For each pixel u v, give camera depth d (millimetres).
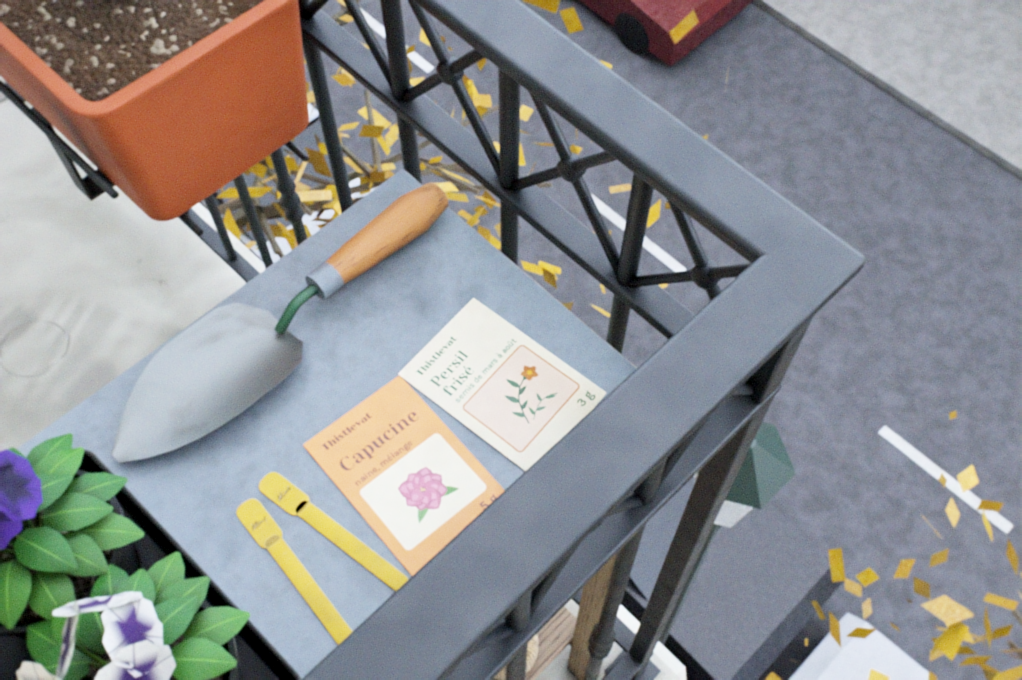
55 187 1827
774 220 604
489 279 817
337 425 757
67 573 596
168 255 1767
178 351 766
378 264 822
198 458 745
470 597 501
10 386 1652
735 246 603
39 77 709
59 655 566
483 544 513
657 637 1277
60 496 609
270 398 767
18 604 586
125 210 1807
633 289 763
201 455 746
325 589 703
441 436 753
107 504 614
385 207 848
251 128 824
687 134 633
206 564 710
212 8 773
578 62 658
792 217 605
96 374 1663
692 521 938
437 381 773
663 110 642
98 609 521
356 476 738
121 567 645
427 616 496
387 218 805
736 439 777
